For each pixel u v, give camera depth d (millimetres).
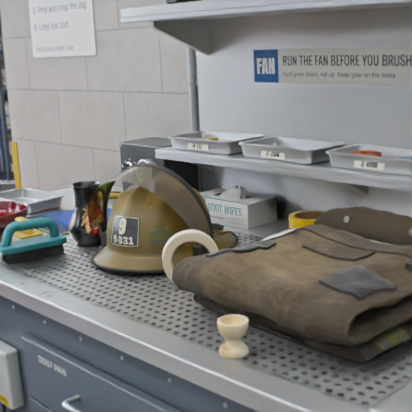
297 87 1824
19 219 1867
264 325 1200
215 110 2054
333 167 1616
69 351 1445
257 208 1874
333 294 1087
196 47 1988
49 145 2824
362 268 1151
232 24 1942
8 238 1655
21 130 2962
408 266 1183
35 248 1675
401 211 1673
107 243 1627
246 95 1956
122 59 2388
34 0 2704
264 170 1729
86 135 2625
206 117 2086
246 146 1784
